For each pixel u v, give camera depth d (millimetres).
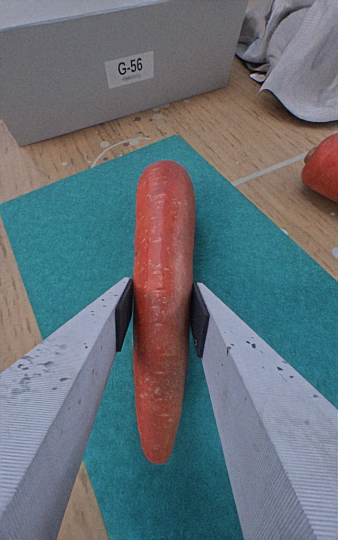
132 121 204
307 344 107
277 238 137
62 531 80
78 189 159
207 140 190
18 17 139
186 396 98
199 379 101
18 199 155
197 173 166
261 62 234
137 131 197
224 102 219
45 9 146
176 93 213
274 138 190
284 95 191
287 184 164
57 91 167
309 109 199
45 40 142
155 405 75
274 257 131
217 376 58
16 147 187
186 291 90
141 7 150
